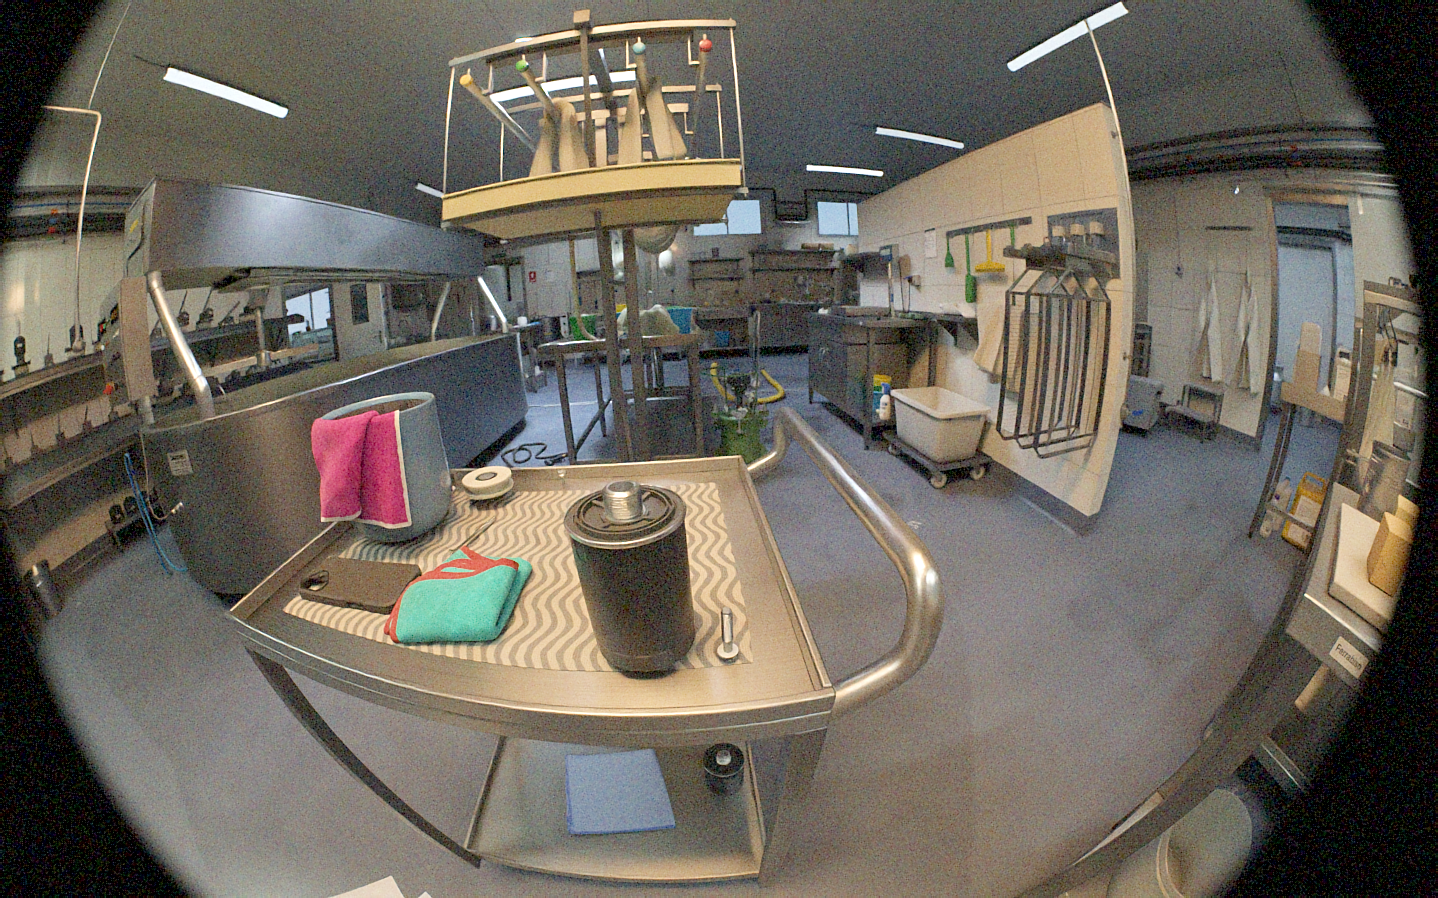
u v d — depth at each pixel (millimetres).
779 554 359
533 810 489
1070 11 1317
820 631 1183
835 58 2959
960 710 762
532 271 7099
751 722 202
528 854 386
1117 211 1000
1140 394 2148
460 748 701
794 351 7599
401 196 5300
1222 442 1640
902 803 549
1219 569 704
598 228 1457
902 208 2789
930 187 2365
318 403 1192
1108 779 345
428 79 2475
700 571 370
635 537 224
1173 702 405
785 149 5685
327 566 306
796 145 5491
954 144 4539
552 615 307
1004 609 1084
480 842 383
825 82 3469
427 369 2004
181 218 607
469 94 2977
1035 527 1500
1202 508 1106
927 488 2061
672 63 3110
